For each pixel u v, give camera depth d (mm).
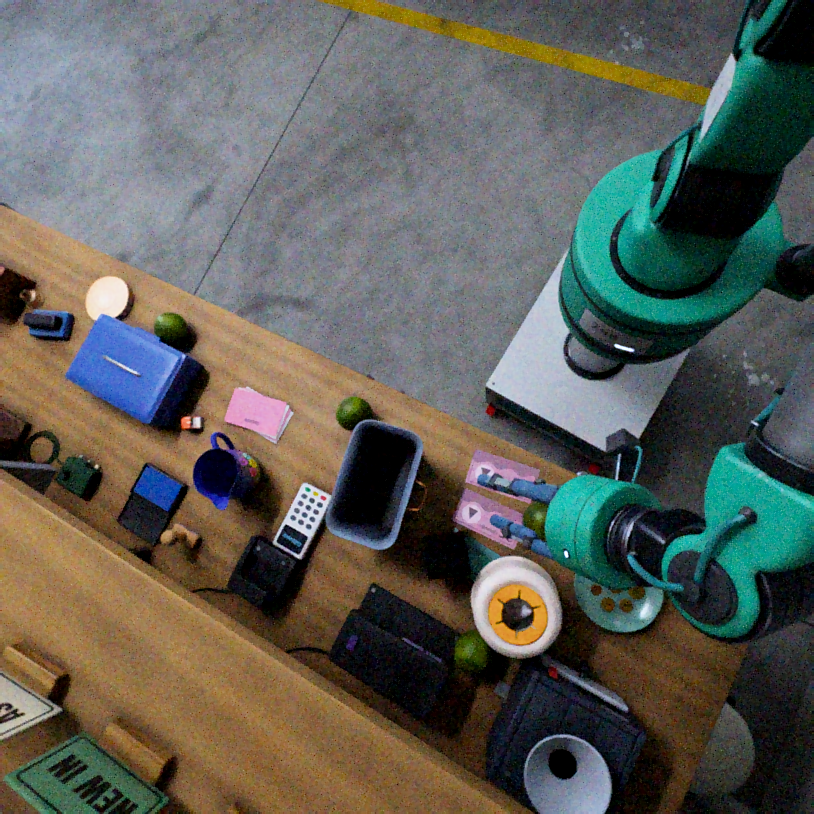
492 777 747
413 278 2028
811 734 1451
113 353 1053
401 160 2134
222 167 2290
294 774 443
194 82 2407
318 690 452
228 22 2437
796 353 1728
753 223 659
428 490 969
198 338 1119
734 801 1511
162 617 490
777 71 477
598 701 767
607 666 862
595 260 879
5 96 2611
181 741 465
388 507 973
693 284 822
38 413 1157
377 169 2147
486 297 1959
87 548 517
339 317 2054
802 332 1737
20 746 492
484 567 891
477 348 1929
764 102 504
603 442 1480
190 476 1062
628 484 449
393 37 2253
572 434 1509
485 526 938
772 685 1568
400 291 2027
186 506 1051
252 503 1027
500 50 2145
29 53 2636
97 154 2433
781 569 301
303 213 2172
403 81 2203
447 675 812
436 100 2157
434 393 1927
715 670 833
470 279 1984
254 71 2356
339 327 2046
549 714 749
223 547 1021
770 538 301
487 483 589
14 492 545
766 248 832
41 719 455
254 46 2383
